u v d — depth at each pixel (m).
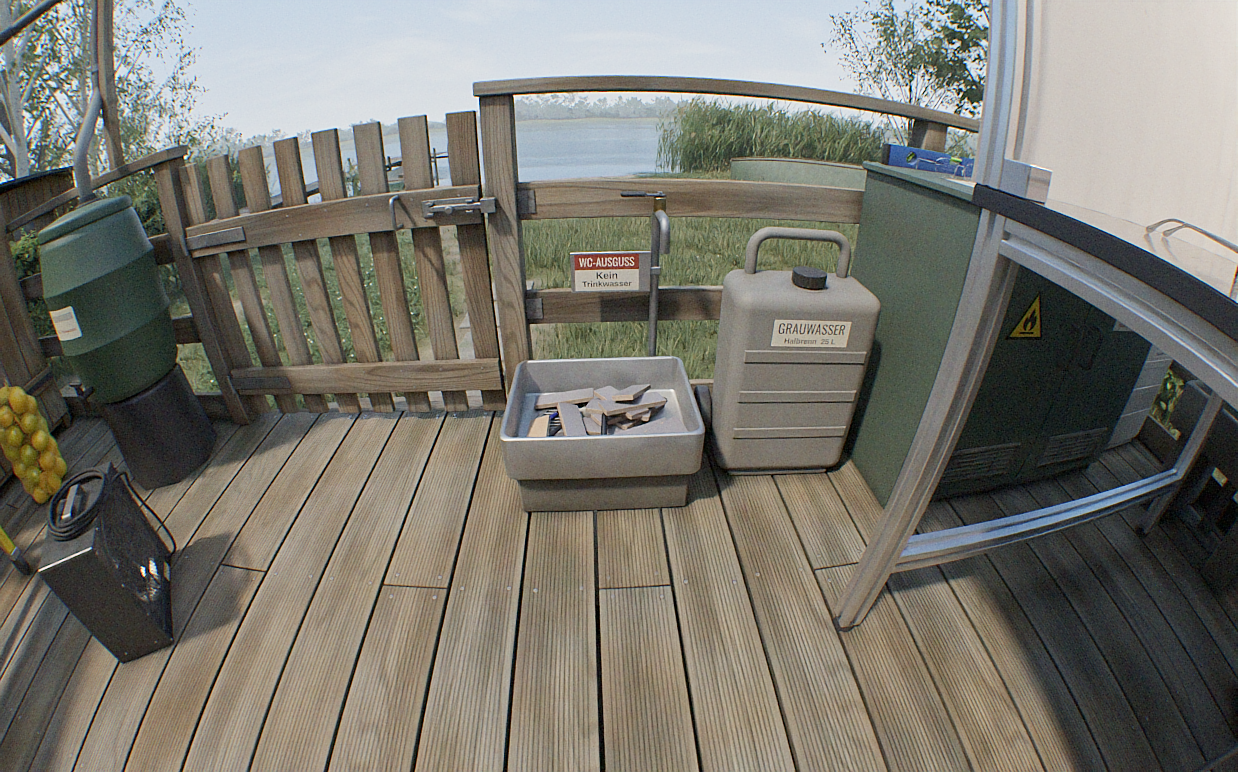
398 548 0.955
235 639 0.698
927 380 0.877
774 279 0.999
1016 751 0.492
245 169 0.962
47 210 0.847
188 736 0.493
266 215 1.009
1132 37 0.307
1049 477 1.072
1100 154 0.400
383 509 1.053
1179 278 0.196
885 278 1.016
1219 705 0.326
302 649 0.713
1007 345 0.807
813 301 0.928
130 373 0.889
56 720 0.366
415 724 0.625
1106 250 0.267
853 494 1.093
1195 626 0.520
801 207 1.113
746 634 0.790
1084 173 0.414
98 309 0.770
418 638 0.770
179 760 0.445
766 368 0.998
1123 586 0.705
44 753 0.290
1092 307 0.771
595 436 0.942
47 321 2.384
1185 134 0.357
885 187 0.974
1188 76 0.308
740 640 0.780
